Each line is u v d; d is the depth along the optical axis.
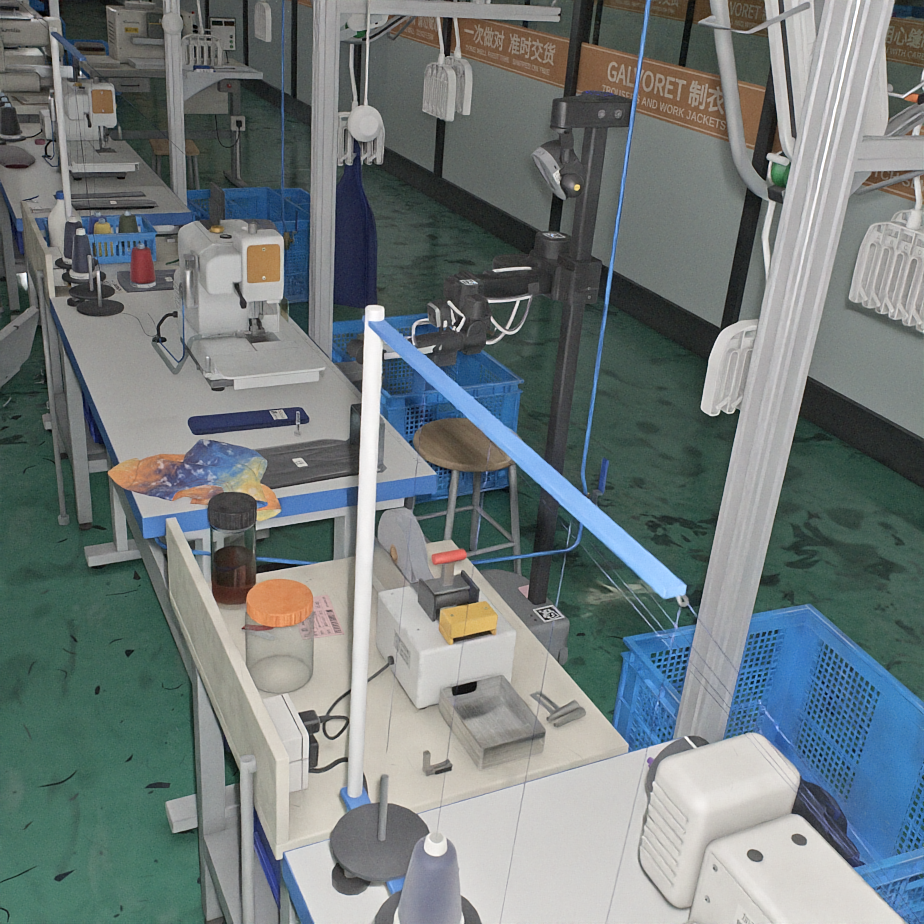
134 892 2.101
